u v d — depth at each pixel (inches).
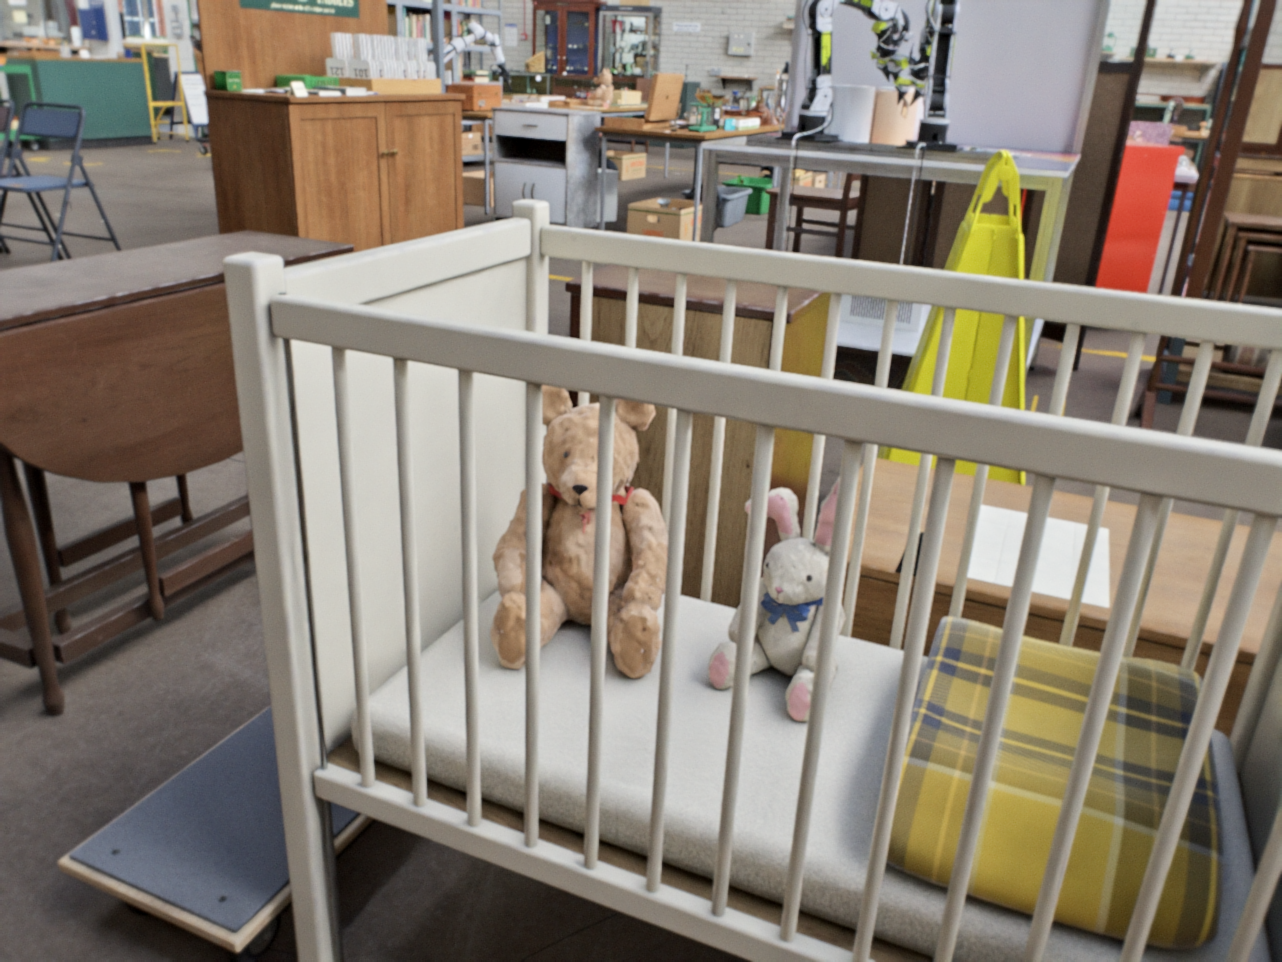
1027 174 122.52
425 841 60.67
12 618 72.87
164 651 78.23
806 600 46.11
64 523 97.91
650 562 48.77
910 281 47.19
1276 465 25.16
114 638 79.60
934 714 40.87
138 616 74.88
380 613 48.21
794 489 75.15
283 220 189.17
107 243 231.50
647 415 48.73
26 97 403.95
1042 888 32.09
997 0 152.12
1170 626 55.27
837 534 30.75
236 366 37.75
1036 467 27.52
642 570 48.51
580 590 50.29
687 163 488.46
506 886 57.68
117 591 86.37
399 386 35.66
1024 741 39.85
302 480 39.43
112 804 62.37
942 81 128.10
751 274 50.16
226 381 74.72
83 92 416.00
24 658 68.87
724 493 68.76
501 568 48.88
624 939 54.58
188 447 72.59
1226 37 471.56
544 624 48.87
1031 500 28.21
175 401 70.71
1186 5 473.71
